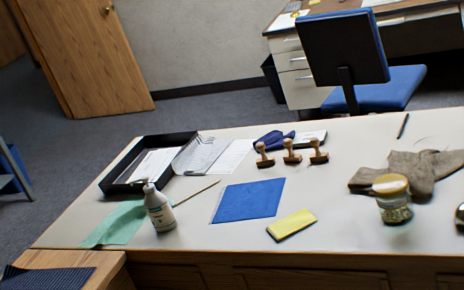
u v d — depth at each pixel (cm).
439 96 397.7
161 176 199.0
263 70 452.0
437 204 148.1
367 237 145.6
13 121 645.4
